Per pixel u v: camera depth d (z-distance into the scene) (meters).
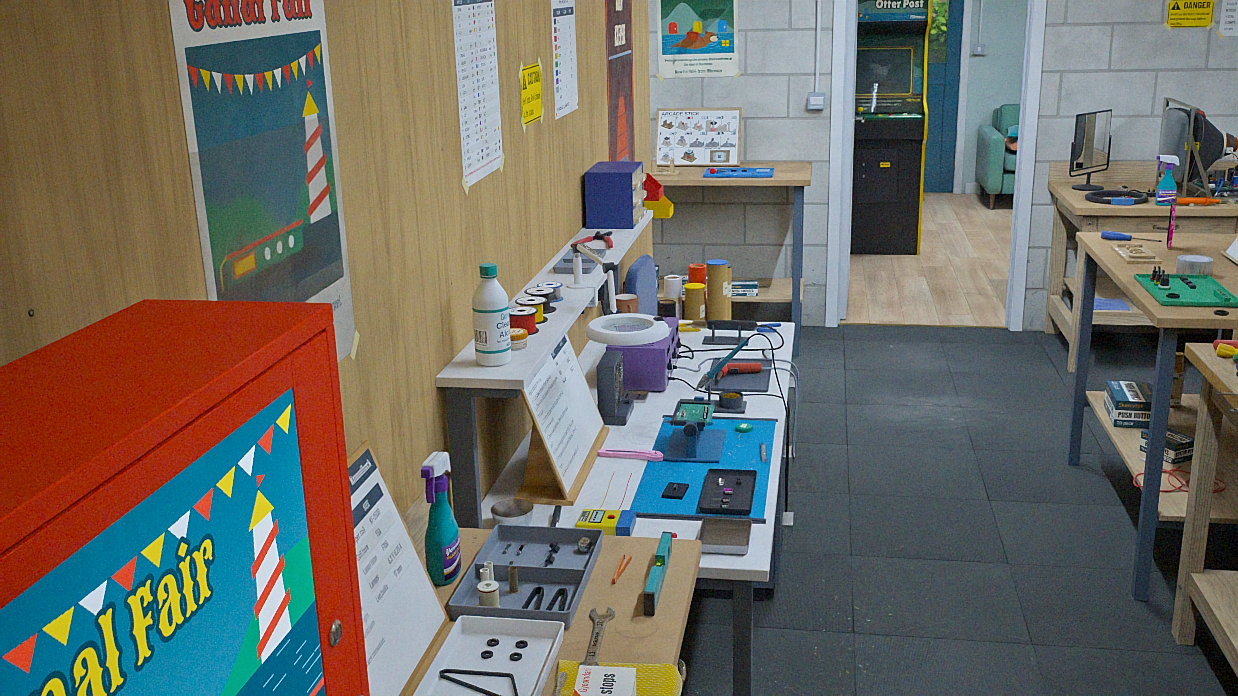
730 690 3.248
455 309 2.356
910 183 8.086
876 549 4.024
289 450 0.957
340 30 1.768
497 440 2.687
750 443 2.852
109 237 1.210
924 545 4.044
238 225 1.474
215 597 0.845
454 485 2.324
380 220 1.947
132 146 1.246
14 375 0.853
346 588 1.075
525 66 2.852
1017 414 5.217
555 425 2.607
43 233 1.108
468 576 2.020
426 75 2.152
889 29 7.975
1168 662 3.327
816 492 4.481
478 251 2.503
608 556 2.138
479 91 2.478
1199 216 5.441
